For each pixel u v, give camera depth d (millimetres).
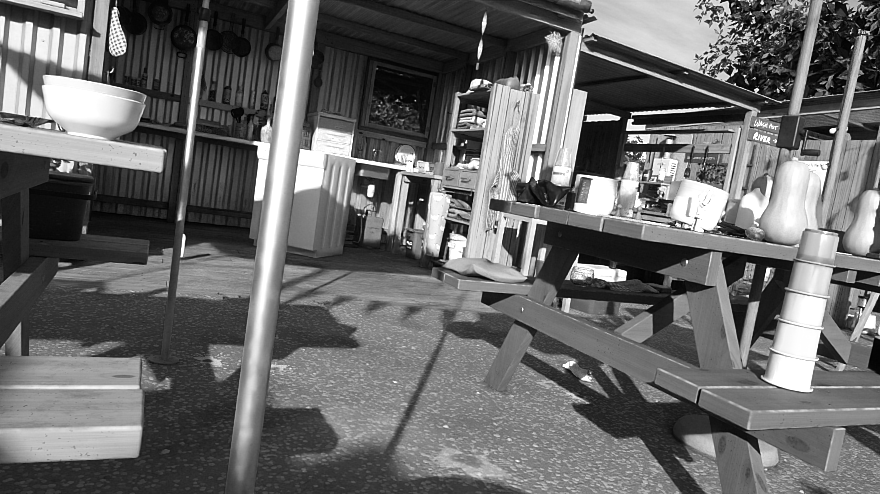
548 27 5092
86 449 653
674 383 1278
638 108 7054
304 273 4335
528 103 4963
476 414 2110
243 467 574
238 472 574
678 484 1802
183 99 5859
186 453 1525
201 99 5971
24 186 1229
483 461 1748
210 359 2239
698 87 5378
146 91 5763
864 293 8283
